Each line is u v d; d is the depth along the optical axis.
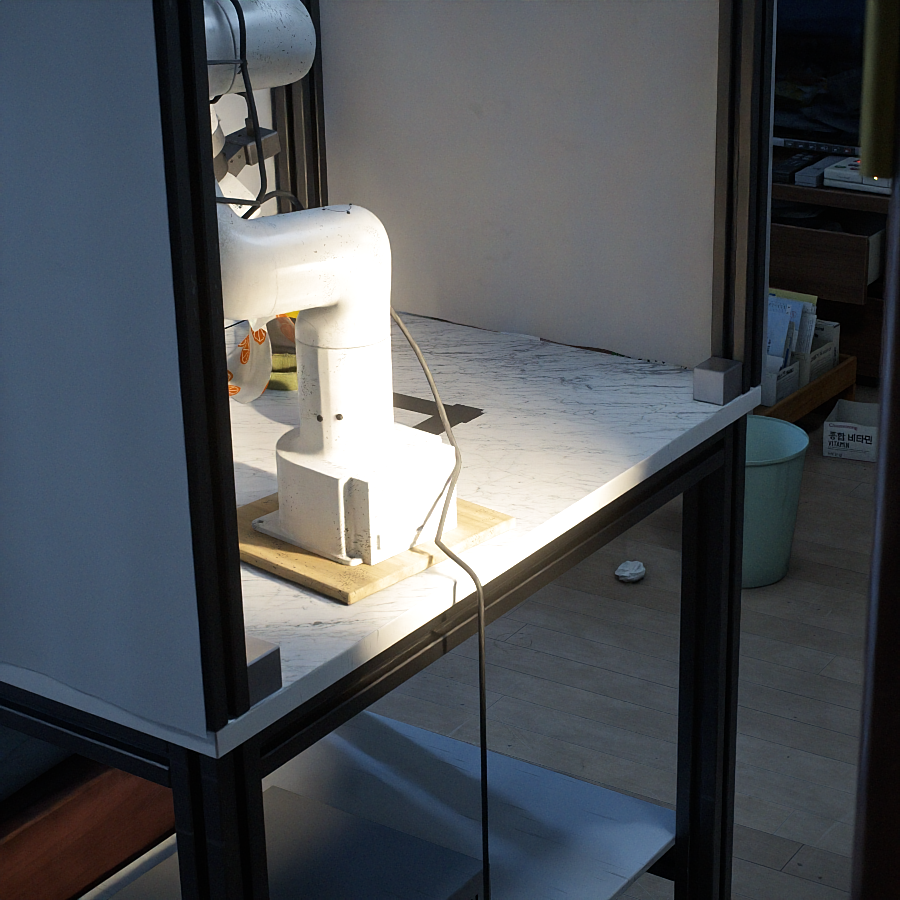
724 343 2.106
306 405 1.738
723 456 2.121
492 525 1.791
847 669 3.185
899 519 0.302
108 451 1.441
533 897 2.218
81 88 1.343
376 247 1.692
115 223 1.365
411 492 1.733
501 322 2.313
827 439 3.984
